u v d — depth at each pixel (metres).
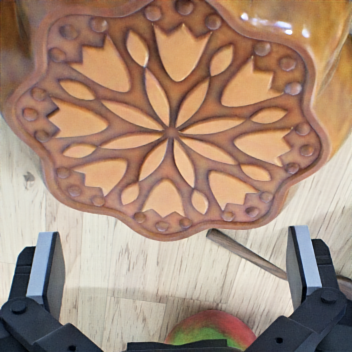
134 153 0.358
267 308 0.552
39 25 0.302
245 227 0.397
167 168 0.366
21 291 0.250
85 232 0.487
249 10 0.302
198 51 0.311
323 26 0.314
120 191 0.379
